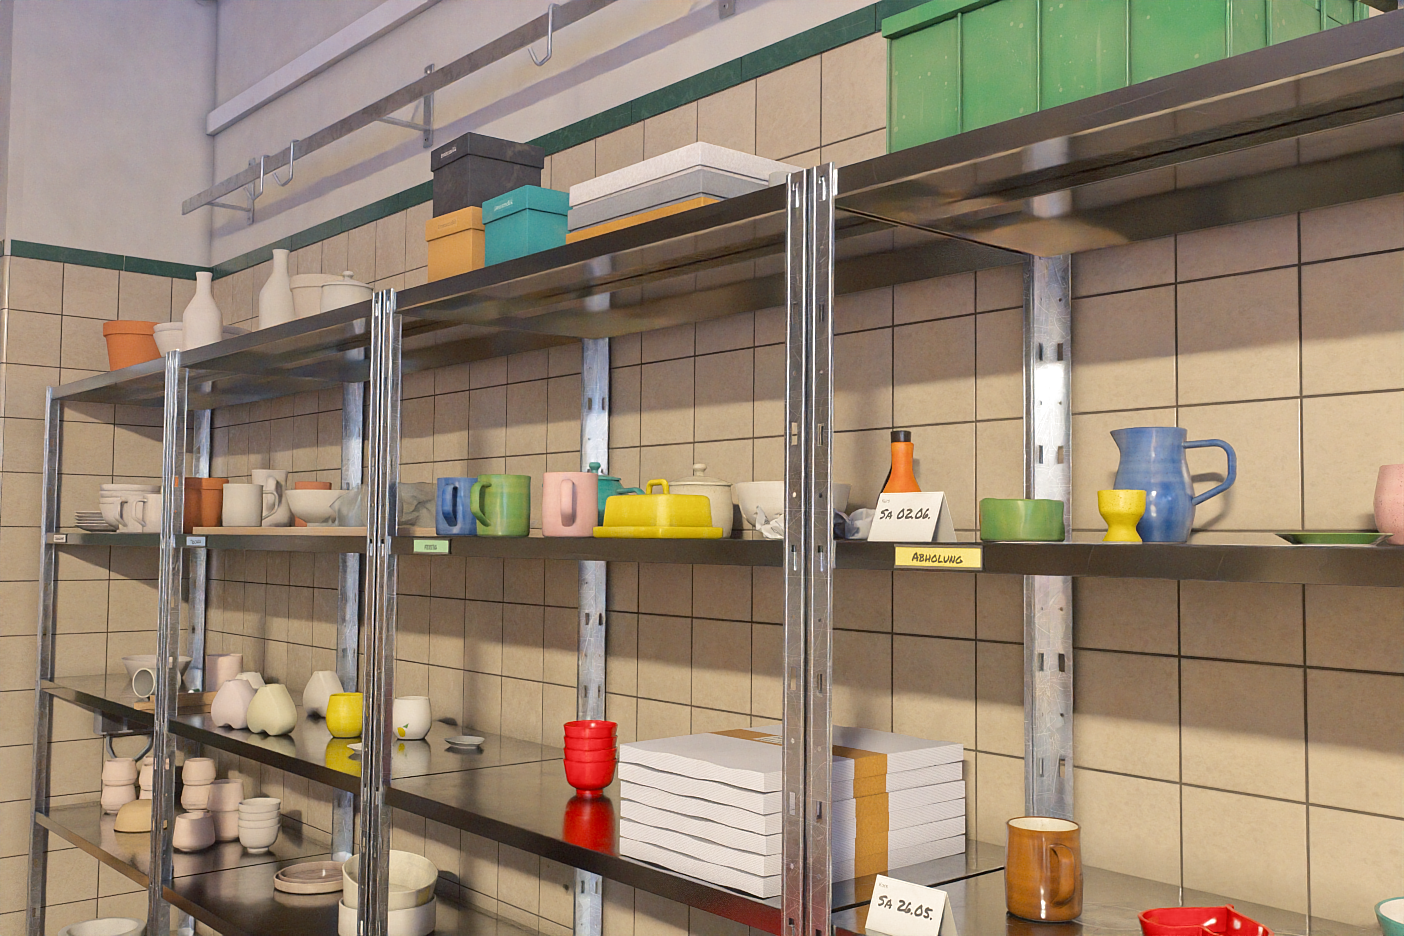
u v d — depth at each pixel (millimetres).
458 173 2137
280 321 2944
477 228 2106
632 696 2411
